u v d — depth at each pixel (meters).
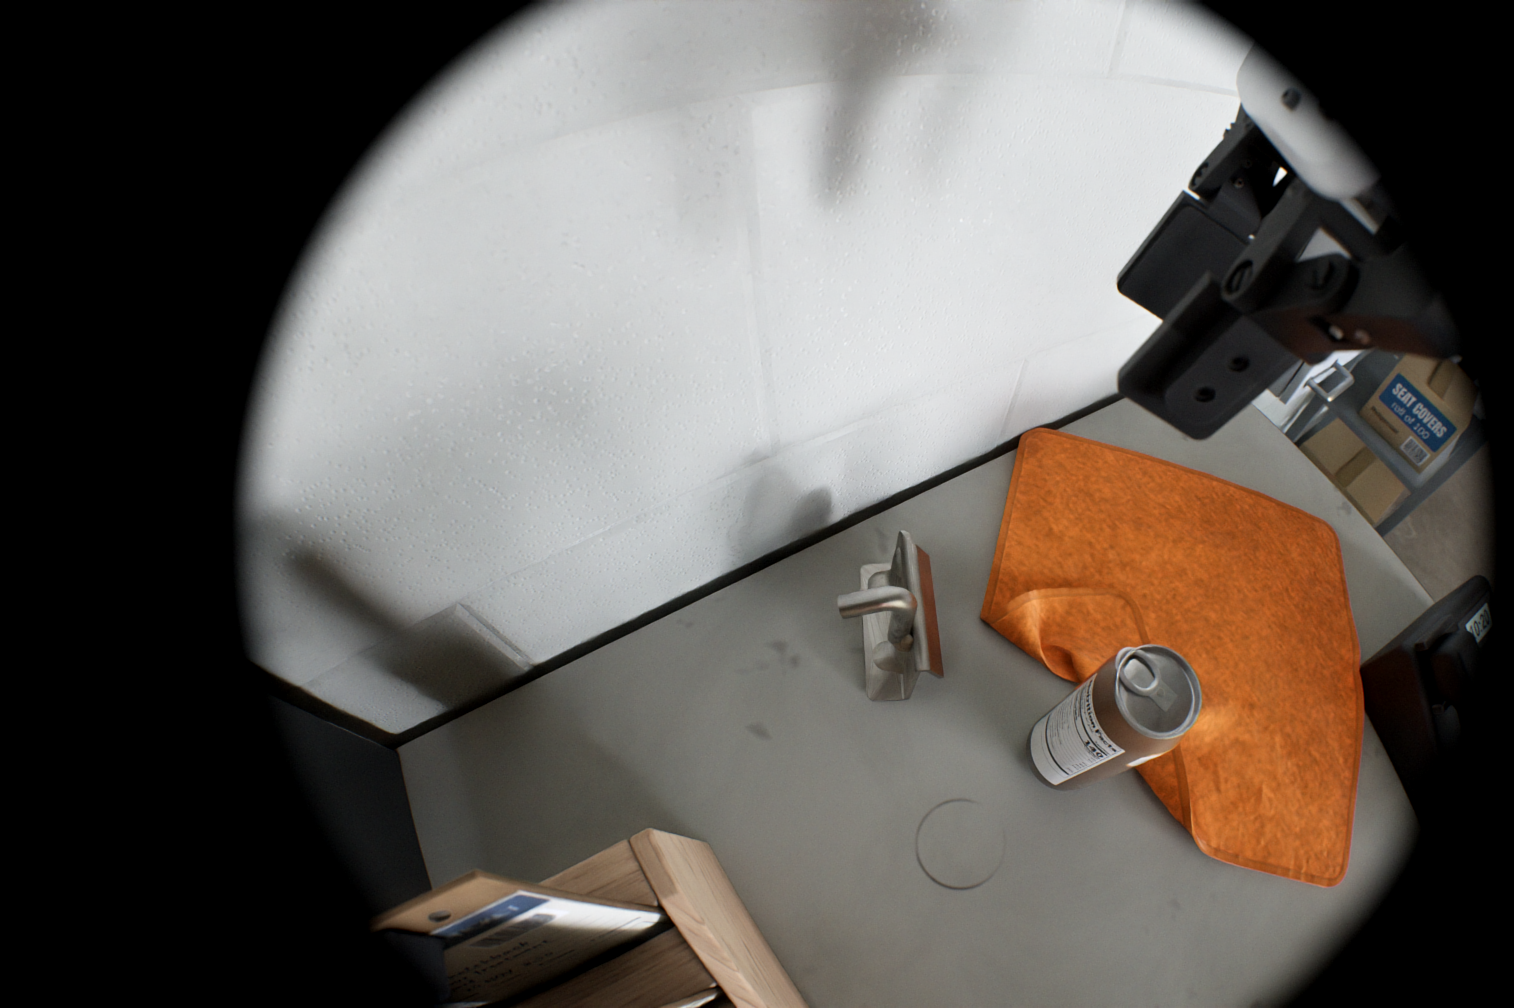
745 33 0.147
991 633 0.385
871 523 0.430
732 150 0.181
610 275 0.194
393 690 0.284
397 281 0.145
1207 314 0.112
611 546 0.313
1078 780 0.285
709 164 0.181
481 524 0.244
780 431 0.321
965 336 0.343
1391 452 1.122
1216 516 0.450
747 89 0.165
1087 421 0.504
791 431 0.326
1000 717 0.353
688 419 0.275
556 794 0.308
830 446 0.357
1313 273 0.079
